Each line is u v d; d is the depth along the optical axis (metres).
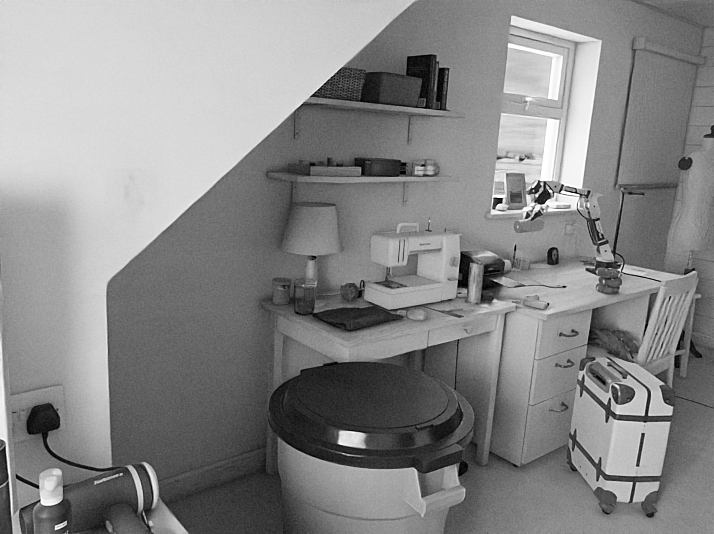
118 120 1.025
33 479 1.055
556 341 2.628
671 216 4.689
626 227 4.257
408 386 1.710
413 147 2.785
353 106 2.257
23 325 0.995
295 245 2.244
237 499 2.361
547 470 2.707
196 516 2.244
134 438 2.190
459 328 2.414
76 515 0.943
